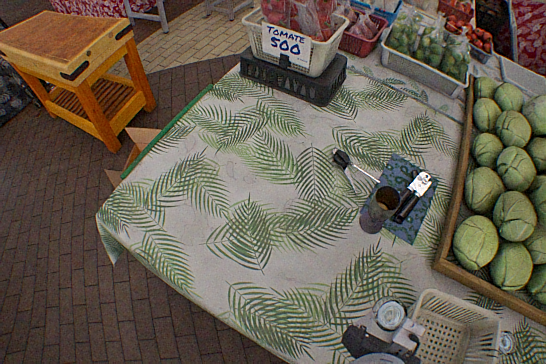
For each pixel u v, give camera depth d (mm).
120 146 2055
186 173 910
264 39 856
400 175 921
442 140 1010
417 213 851
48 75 1488
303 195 879
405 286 738
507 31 2799
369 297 725
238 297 723
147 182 891
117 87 2142
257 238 807
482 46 1322
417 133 1021
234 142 976
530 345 612
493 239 667
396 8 1515
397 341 337
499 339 525
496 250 682
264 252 788
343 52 1264
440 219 842
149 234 802
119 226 810
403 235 814
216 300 717
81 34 1495
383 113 1064
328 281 749
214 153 951
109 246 960
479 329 609
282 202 866
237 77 1149
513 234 637
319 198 875
